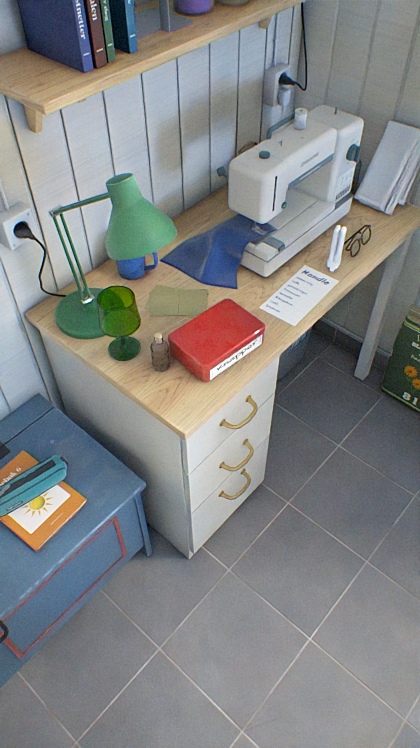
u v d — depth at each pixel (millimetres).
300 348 2212
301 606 1683
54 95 947
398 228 1639
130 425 1435
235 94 1612
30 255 1351
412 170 1628
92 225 1453
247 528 1842
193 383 1274
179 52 1087
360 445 2043
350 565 1762
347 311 2235
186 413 1220
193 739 1470
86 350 1340
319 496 1914
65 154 1280
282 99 1695
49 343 1489
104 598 1702
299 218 1526
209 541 1815
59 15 958
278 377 2223
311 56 1714
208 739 1470
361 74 1643
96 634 1636
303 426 2098
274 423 2107
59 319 1381
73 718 1502
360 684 1550
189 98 1483
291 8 1606
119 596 1705
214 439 1376
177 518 1616
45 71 1008
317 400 2175
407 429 2087
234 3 1208
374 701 1523
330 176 1515
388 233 1624
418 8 1444
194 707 1517
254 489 1853
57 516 1358
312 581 1731
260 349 1339
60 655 1601
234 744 1463
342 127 1438
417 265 1890
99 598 1702
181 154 1574
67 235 1269
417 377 2028
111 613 1674
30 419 1558
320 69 1719
